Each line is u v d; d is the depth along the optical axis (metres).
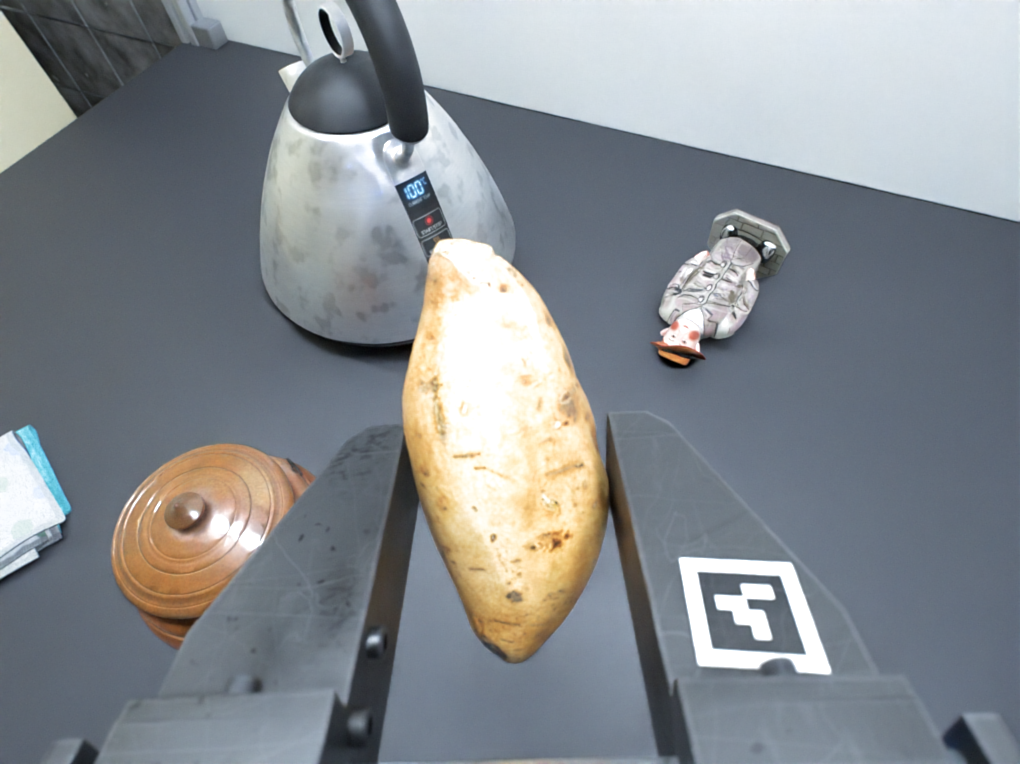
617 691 0.343
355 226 0.398
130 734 0.087
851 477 0.412
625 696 0.341
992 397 0.444
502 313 0.129
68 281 0.542
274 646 0.104
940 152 0.527
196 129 0.670
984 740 0.083
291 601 0.111
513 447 0.128
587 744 0.329
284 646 0.103
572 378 0.141
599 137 0.639
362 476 0.137
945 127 0.510
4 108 0.714
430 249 0.418
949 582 0.371
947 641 0.352
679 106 0.595
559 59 0.609
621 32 0.561
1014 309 0.490
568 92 0.634
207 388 0.471
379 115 0.376
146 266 0.550
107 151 0.652
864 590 0.370
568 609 0.150
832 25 0.486
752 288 0.453
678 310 0.462
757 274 0.508
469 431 0.126
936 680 0.341
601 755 0.326
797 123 0.560
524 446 0.128
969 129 0.504
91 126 0.680
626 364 0.471
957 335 0.477
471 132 0.651
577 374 0.467
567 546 0.139
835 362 0.466
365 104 0.372
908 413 0.438
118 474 0.431
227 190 0.608
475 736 0.332
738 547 0.113
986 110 0.487
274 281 0.458
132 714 0.090
